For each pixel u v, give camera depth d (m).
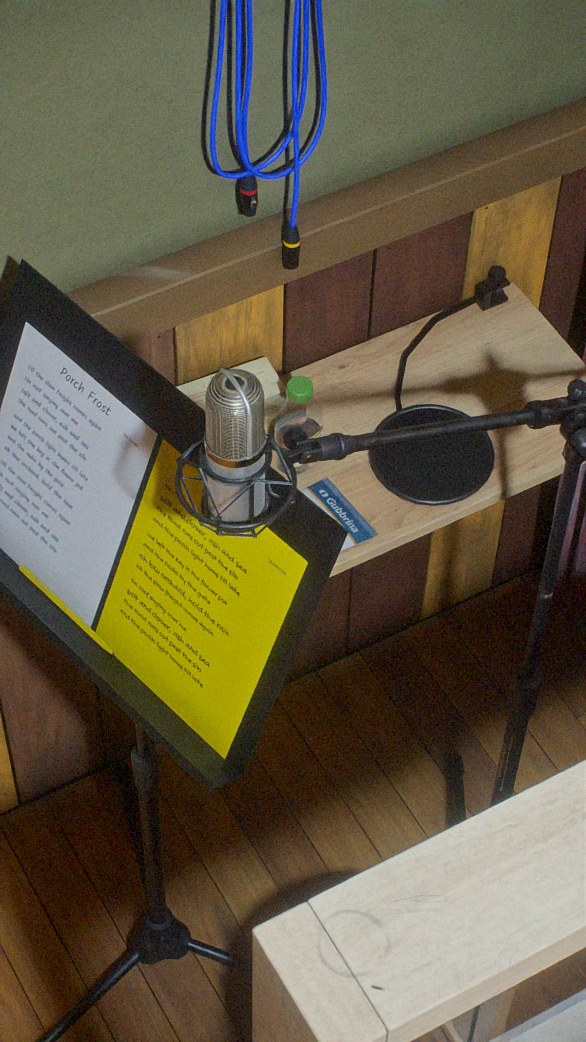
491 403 2.593
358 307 2.597
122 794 3.103
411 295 2.636
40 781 3.092
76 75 2.050
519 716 2.332
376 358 2.637
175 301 2.322
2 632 2.734
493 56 2.366
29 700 2.900
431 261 2.602
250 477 1.683
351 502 2.488
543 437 2.560
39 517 2.182
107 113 2.112
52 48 2.006
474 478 2.505
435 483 2.500
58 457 2.133
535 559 3.394
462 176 2.425
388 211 2.402
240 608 2.005
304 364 2.629
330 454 1.755
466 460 2.521
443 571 3.255
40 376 2.118
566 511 2.020
